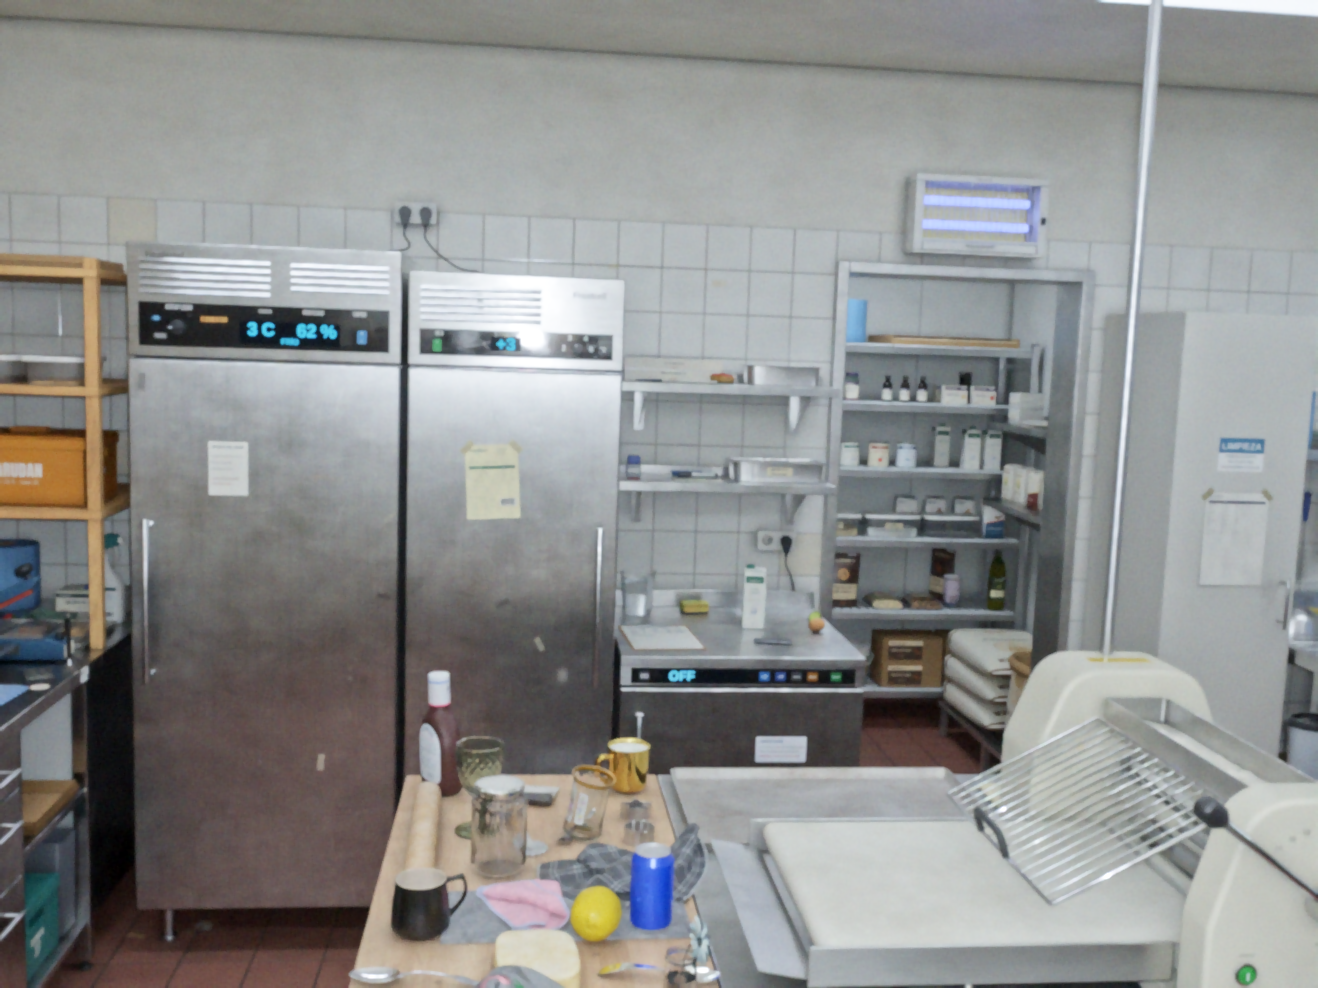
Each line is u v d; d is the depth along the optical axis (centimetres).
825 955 163.2
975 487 646.7
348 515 355.3
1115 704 207.0
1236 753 190.8
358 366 351.0
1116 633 433.8
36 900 323.1
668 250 428.0
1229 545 403.4
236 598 354.9
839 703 377.0
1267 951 161.7
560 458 359.6
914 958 164.5
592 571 364.4
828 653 379.9
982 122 434.1
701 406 435.6
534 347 355.2
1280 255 450.5
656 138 423.4
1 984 291.3
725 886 213.4
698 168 426.0
